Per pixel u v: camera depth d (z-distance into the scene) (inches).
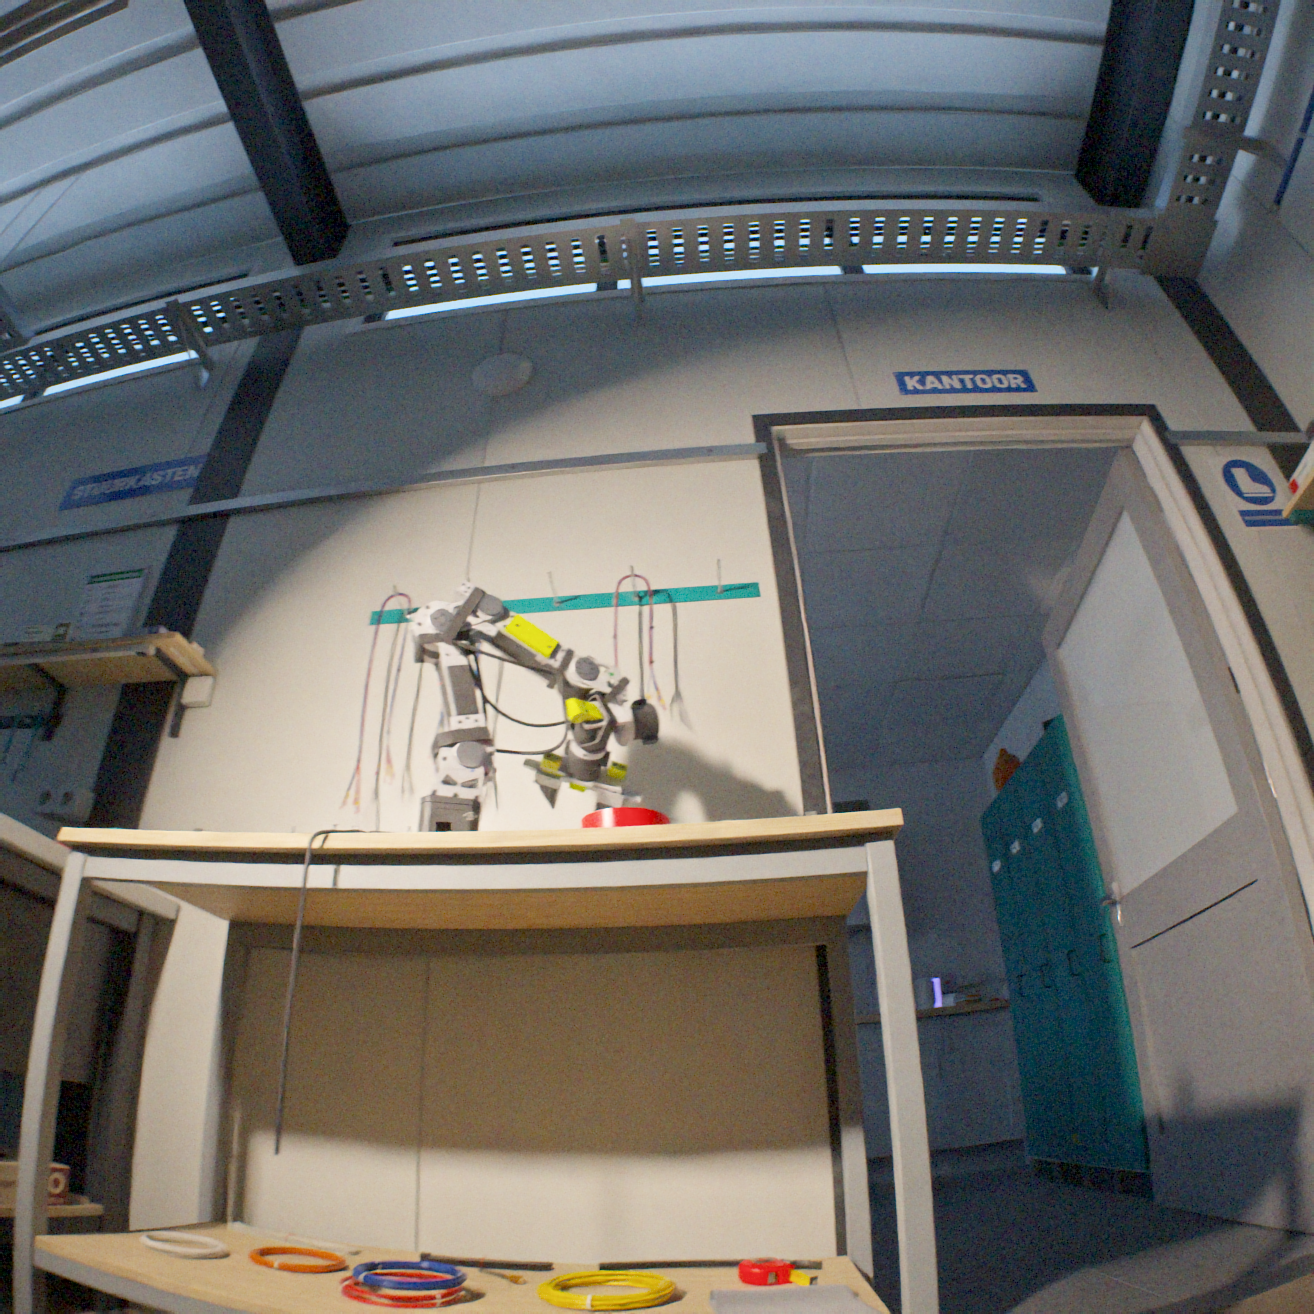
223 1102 50.14
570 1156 48.42
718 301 93.99
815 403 82.76
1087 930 102.38
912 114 102.26
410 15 88.88
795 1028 51.64
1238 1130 59.01
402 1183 47.99
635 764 63.45
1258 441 73.94
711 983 53.94
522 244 88.33
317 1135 50.03
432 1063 52.51
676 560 73.53
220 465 88.26
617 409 85.10
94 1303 39.87
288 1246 41.25
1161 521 76.08
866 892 184.86
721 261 90.88
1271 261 74.34
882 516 123.30
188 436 92.53
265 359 98.78
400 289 92.78
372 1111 50.85
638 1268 42.24
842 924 53.29
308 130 101.90
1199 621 69.47
